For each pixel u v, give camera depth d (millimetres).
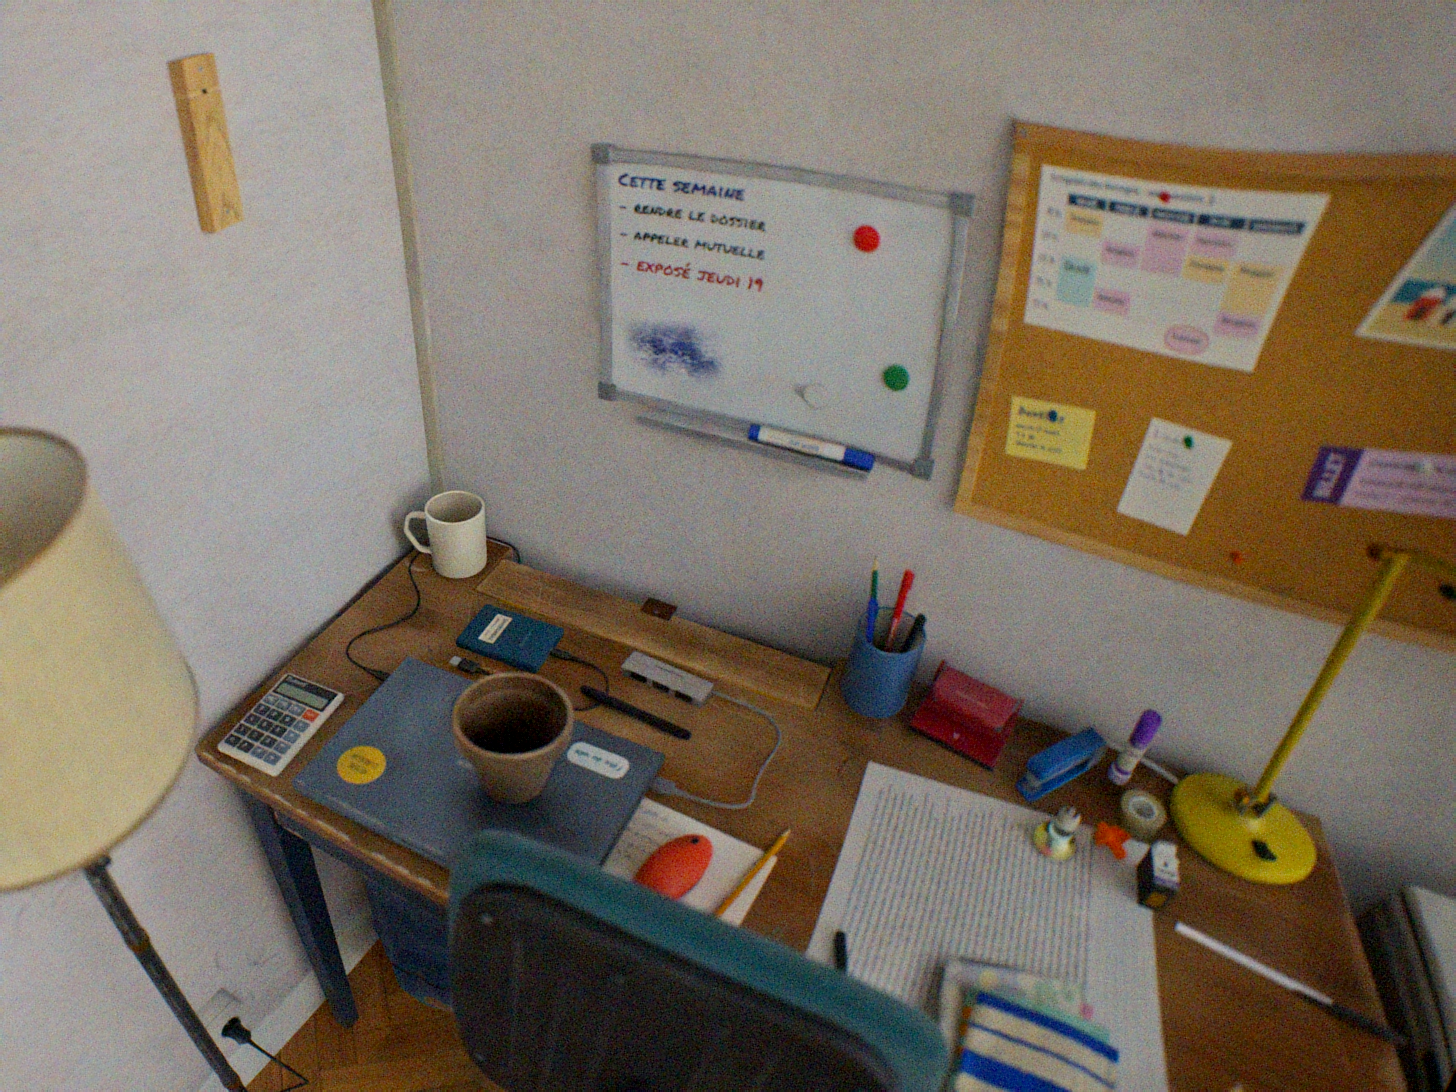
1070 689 815
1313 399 536
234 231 888
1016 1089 530
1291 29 458
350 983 1478
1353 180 467
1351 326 502
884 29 640
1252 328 542
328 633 1150
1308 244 496
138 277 812
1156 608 709
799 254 801
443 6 902
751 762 885
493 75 915
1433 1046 522
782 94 735
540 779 841
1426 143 446
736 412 937
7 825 491
